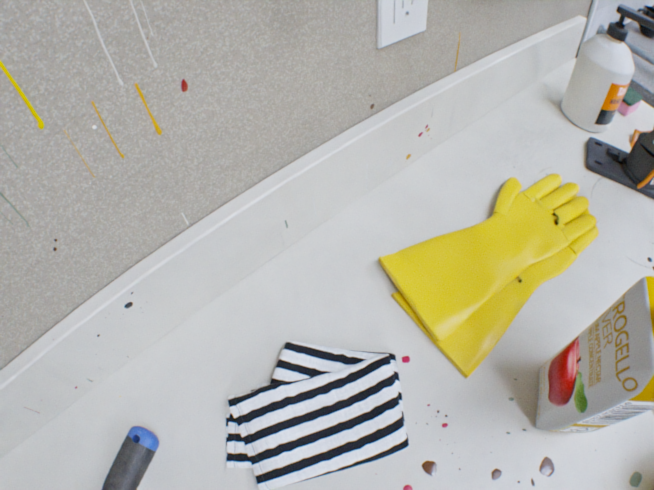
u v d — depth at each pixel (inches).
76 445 13.14
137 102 9.61
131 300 13.24
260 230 15.84
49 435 13.29
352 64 14.11
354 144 16.23
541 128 21.93
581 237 17.16
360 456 12.43
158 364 15.22
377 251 17.71
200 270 14.90
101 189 10.52
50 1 6.15
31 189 8.73
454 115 20.17
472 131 21.83
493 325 15.21
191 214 13.81
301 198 16.28
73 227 10.54
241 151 13.50
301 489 12.47
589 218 17.45
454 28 16.39
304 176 15.48
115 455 13.03
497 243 16.83
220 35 9.93
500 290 15.79
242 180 14.47
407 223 18.46
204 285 15.65
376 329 15.72
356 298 16.51
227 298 16.79
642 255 16.73
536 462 12.31
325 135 15.89
